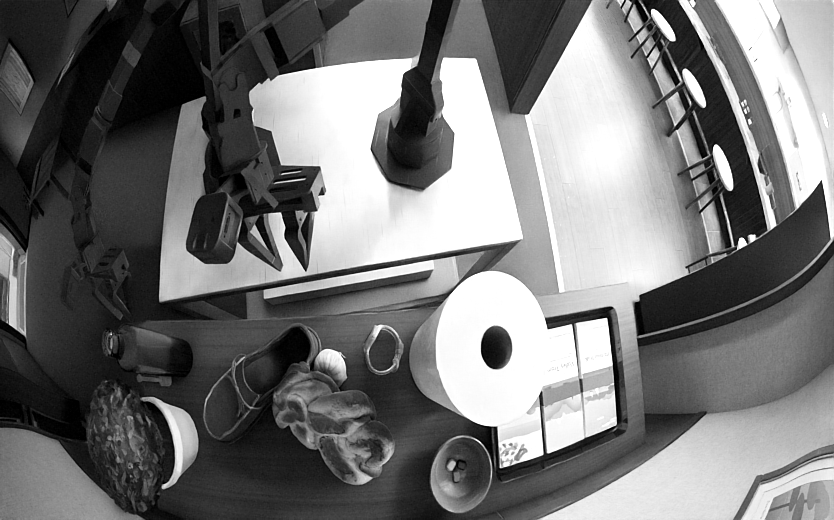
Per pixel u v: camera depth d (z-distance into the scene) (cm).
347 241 64.7
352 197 67.2
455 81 80.0
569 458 53.4
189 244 22.1
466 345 31.1
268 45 130.2
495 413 29.9
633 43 240.7
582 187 176.5
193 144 63.9
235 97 23.4
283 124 68.9
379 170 69.8
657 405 78.0
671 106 228.0
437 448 53.8
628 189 184.7
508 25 169.6
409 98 60.4
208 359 50.2
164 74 123.6
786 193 108.7
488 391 30.3
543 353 32.2
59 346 88.0
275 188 30.2
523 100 170.4
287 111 70.0
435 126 64.4
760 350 39.5
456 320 31.6
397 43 180.5
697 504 27.1
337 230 64.9
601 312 65.1
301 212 32.6
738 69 146.3
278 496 46.7
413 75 56.0
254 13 106.5
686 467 39.7
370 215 66.9
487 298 32.7
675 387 71.0
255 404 44.7
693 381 63.9
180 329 50.2
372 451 44.6
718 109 187.6
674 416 67.9
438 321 31.6
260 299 111.1
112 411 23.5
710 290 105.6
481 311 32.2
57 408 53.6
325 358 49.2
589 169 181.3
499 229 71.1
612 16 245.6
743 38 207.7
